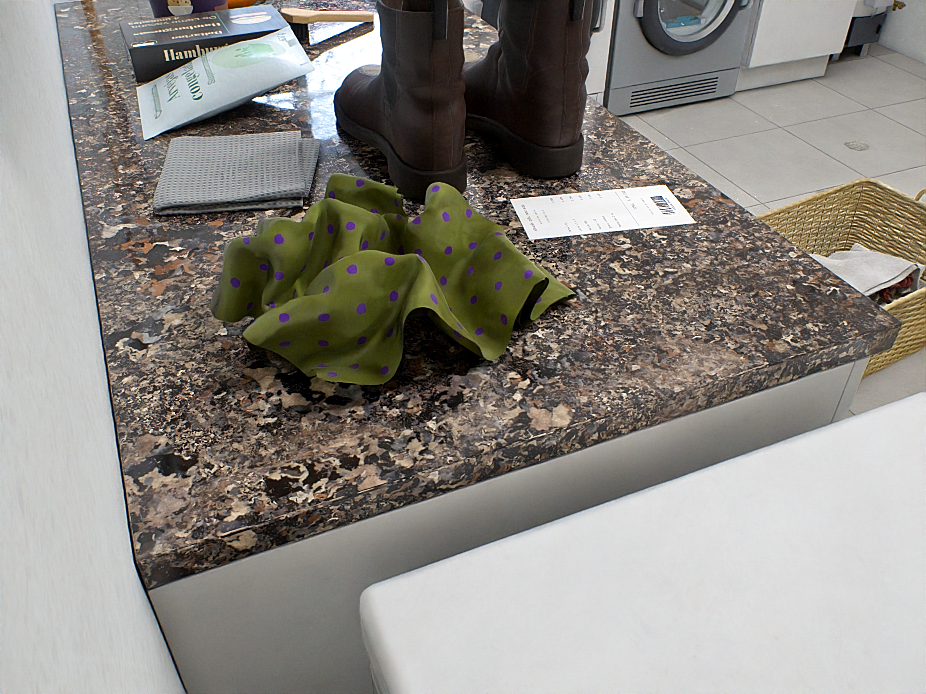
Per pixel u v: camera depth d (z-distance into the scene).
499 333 0.658
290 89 1.077
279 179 0.858
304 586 0.580
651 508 0.599
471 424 0.595
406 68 0.769
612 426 0.614
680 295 0.721
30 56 0.711
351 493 0.544
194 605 0.545
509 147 0.902
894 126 3.153
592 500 0.662
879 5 3.480
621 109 3.167
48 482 0.317
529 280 0.647
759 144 3.024
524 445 0.586
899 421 0.672
